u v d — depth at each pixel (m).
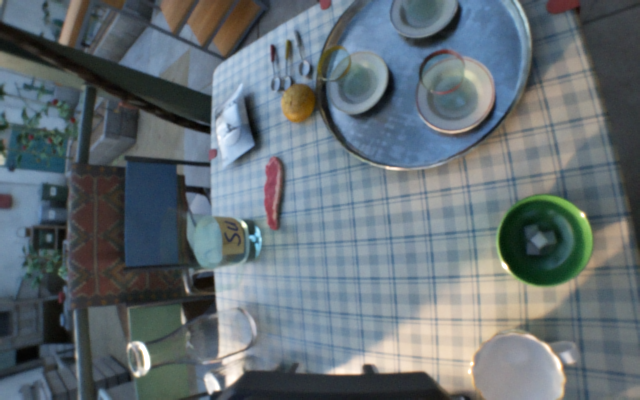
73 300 0.744
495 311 0.336
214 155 0.704
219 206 0.679
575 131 0.296
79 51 0.814
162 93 1.074
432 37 0.408
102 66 0.877
